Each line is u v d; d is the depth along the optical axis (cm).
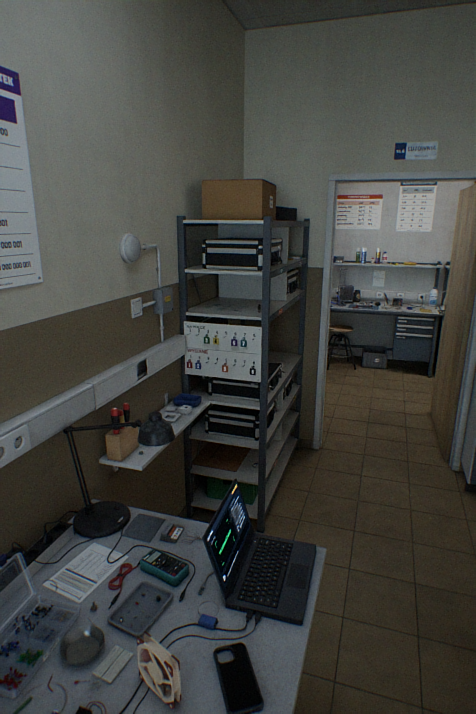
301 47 298.0
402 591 229.3
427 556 253.6
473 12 266.3
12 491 144.6
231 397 261.9
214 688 105.2
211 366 251.0
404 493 312.8
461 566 246.4
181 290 245.4
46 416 148.3
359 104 296.7
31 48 135.2
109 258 182.7
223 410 268.4
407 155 296.1
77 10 152.1
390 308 556.9
